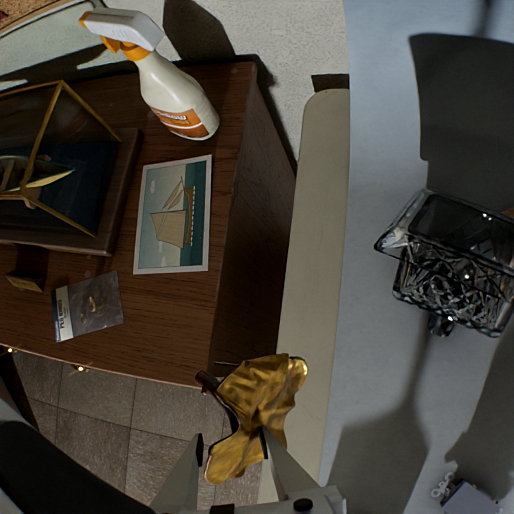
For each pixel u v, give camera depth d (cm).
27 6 45.4
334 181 57.2
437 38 45.4
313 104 60.8
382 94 53.0
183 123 52.9
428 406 47.7
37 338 56.0
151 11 51.6
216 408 128.2
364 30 47.2
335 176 57.4
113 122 62.1
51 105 43.1
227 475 24.3
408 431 47.5
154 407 132.4
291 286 55.1
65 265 57.7
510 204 50.9
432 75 49.6
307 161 58.8
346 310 52.7
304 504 12.2
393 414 48.4
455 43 45.2
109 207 55.6
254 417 25.4
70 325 55.0
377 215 54.7
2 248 61.6
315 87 66.2
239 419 22.3
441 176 53.5
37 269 58.8
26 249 60.2
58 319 55.7
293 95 69.2
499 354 47.1
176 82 47.3
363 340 51.3
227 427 126.0
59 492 5.0
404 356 49.8
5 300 59.0
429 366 48.8
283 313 54.4
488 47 44.0
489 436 44.9
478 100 49.7
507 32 40.3
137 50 41.3
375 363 50.4
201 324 51.2
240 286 63.4
